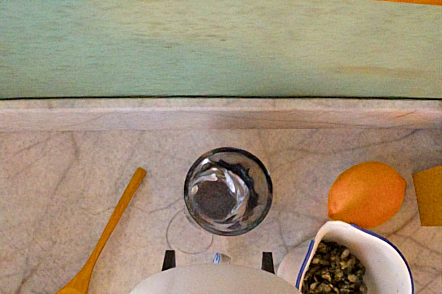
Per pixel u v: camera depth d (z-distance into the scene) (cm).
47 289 54.2
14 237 54.8
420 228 59.4
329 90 48.7
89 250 55.4
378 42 35.7
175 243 56.4
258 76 43.8
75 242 55.4
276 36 34.5
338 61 40.0
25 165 56.3
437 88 48.3
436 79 45.1
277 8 29.9
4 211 55.1
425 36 34.3
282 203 58.3
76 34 32.9
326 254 52.9
